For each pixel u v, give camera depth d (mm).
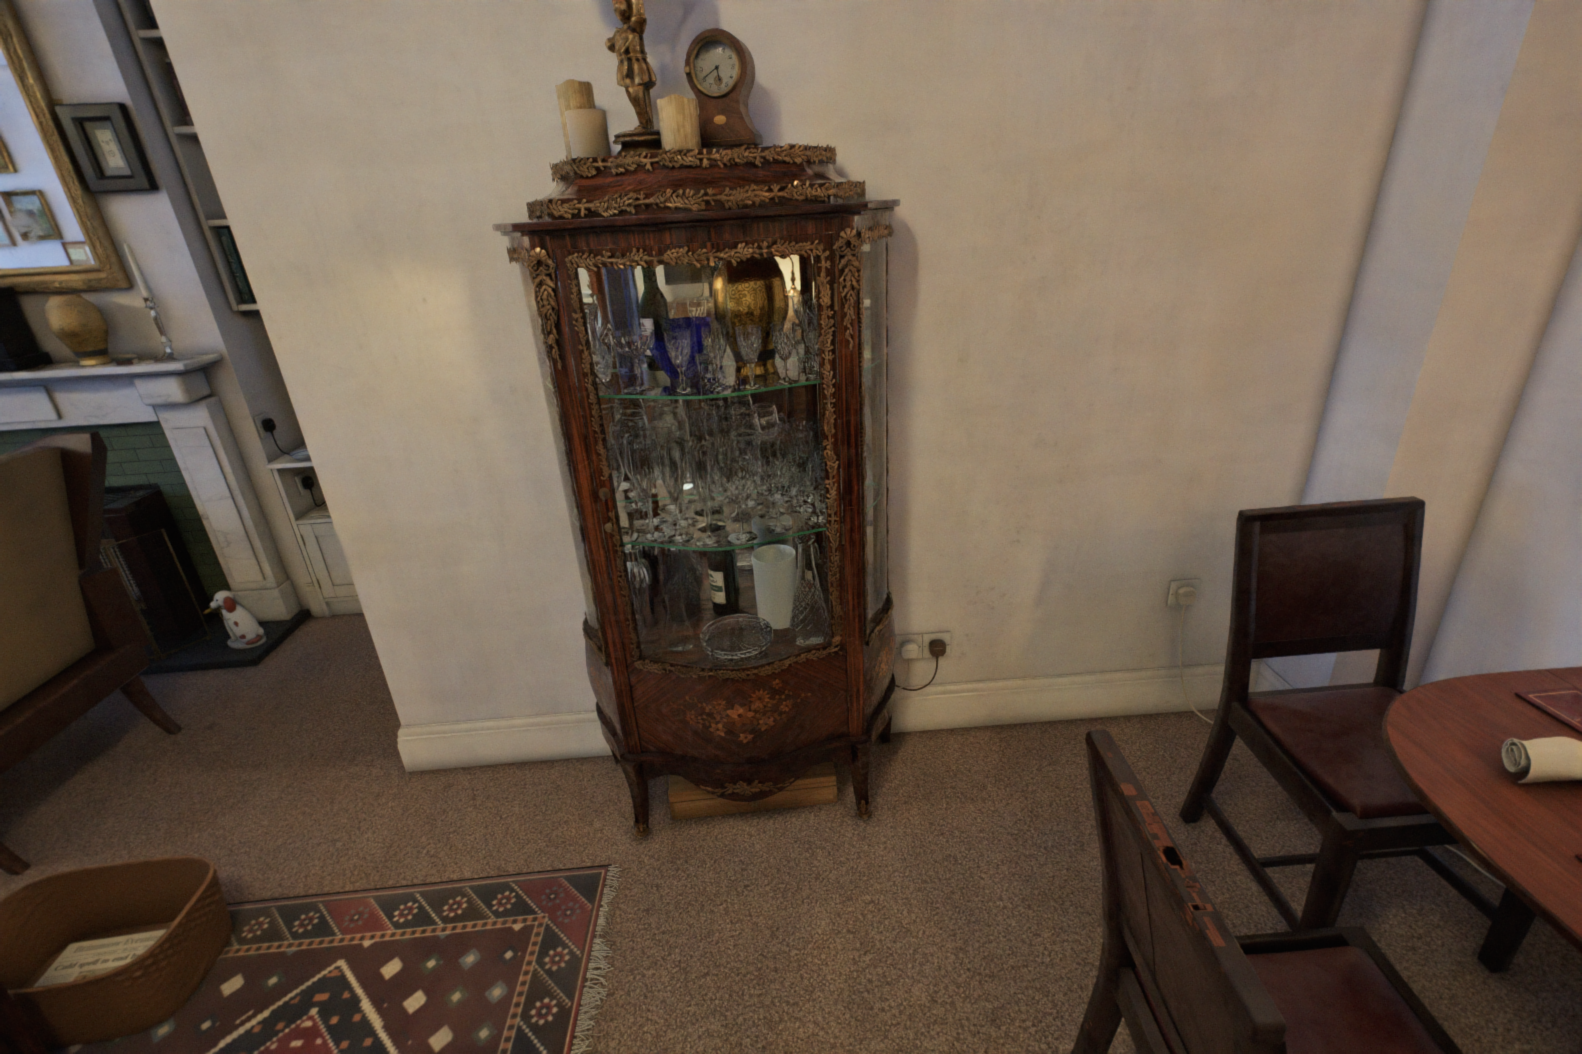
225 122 1625
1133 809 879
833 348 1539
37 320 2780
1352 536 1649
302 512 3157
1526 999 1525
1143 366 1937
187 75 1589
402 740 2287
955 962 1650
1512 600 1805
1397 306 1762
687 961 1689
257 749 2482
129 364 2697
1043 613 2230
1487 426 1777
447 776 2301
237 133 1634
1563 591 1691
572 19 1577
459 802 2195
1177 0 1616
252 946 1793
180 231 2680
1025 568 2165
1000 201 1759
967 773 2178
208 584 3207
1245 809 2001
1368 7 1640
